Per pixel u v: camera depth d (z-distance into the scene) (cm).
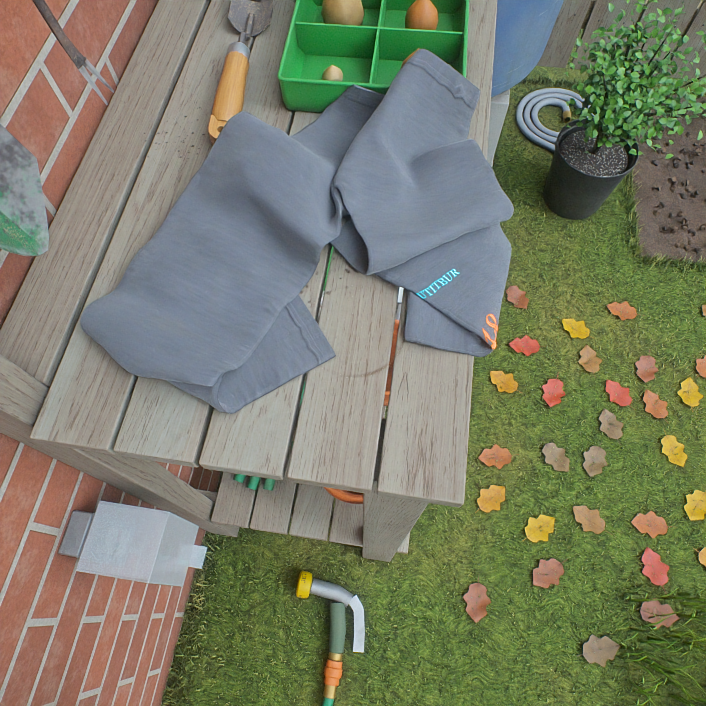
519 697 110.1
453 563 121.0
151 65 64.7
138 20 68.6
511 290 149.9
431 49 62.0
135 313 47.0
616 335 144.3
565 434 133.1
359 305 50.3
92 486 72.5
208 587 119.8
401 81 53.5
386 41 61.8
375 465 45.9
